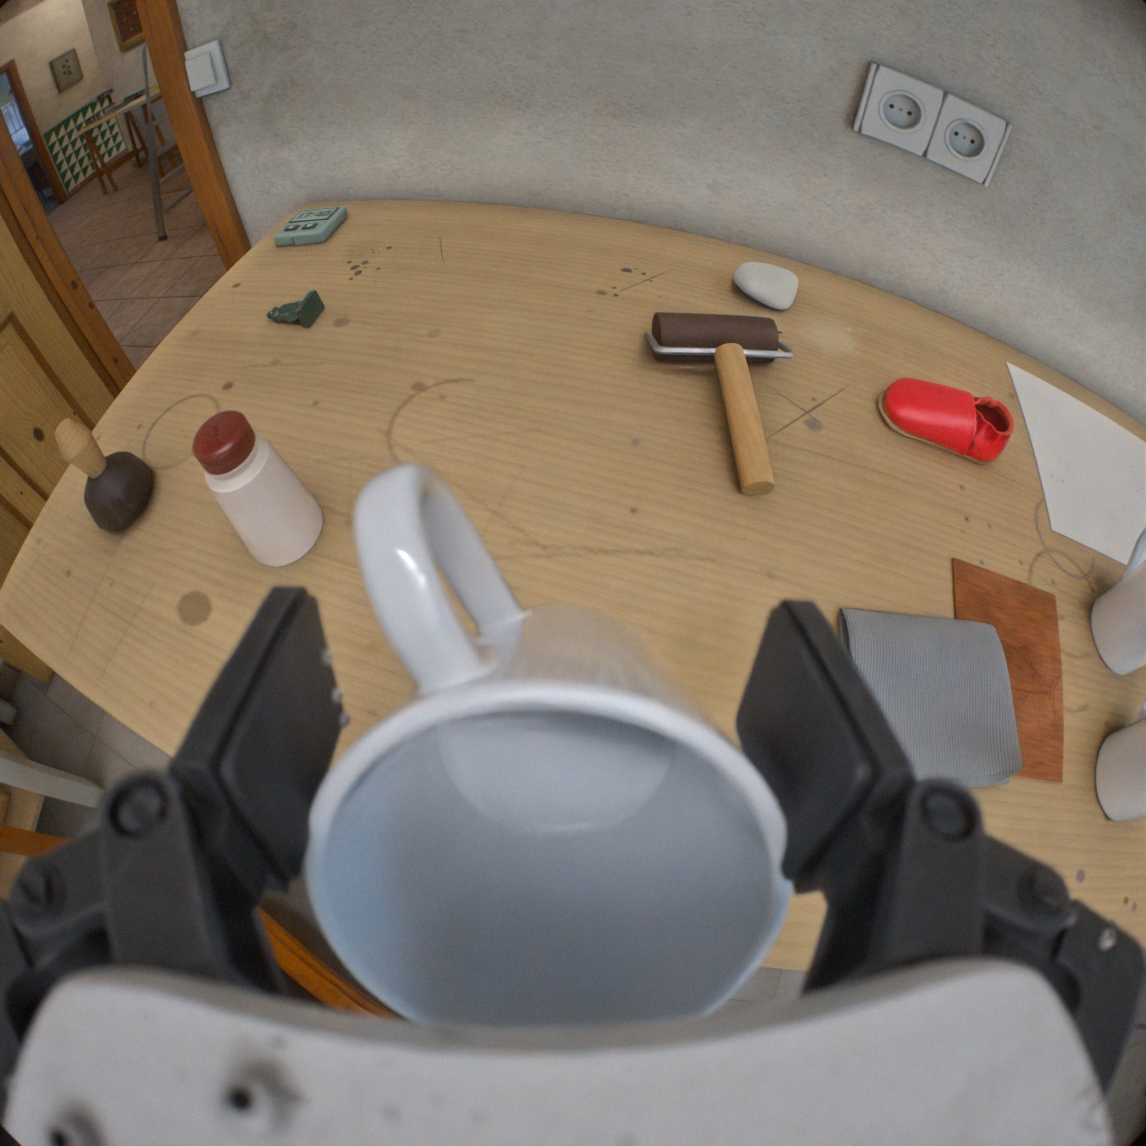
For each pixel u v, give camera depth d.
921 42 0.274
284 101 0.475
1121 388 0.468
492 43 0.400
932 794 0.060
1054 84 0.232
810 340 0.477
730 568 0.364
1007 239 0.409
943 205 0.416
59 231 2.860
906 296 0.532
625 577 0.359
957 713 0.309
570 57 0.404
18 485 0.962
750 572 0.363
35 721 1.100
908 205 0.435
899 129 0.360
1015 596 0.355
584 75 0.421
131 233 2.478
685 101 0.423
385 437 0.410
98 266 2.310
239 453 0.279
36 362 0.924
